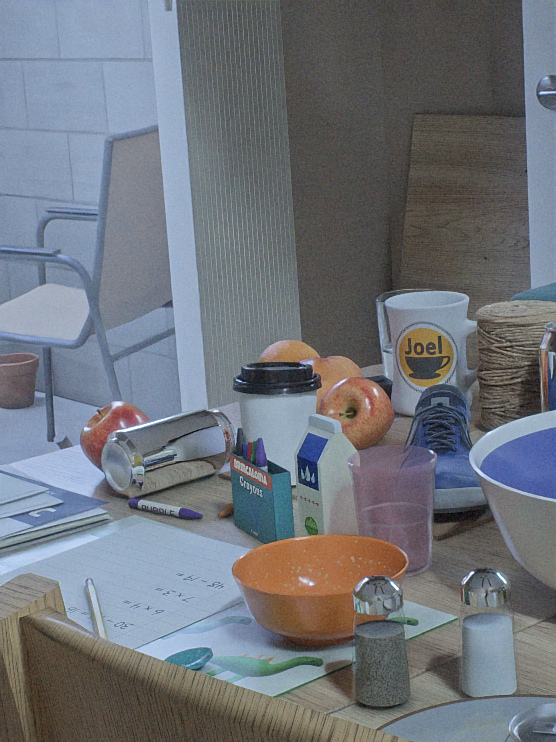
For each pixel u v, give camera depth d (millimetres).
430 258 3778
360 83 3865
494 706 1101
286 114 3578
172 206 3493
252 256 3576
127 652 732
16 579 832
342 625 1229
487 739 1078
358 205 3911
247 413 1618
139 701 724
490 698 1109
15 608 803
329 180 3844
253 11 3494
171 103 3426
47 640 779
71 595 1393
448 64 3743
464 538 1472
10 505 1601
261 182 3564
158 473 1629
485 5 3630
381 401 1707
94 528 1559
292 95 3741
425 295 1888
